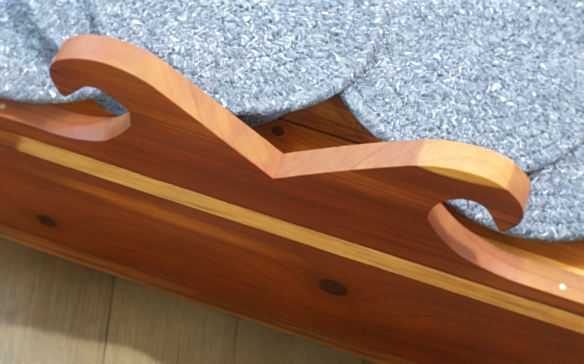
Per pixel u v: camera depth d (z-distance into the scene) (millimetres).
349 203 765
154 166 796
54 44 799
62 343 877
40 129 802
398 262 796
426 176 725
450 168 714
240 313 897
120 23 799
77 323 887
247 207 799
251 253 837
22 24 823
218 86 783
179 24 807
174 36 801
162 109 751
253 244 828
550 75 834
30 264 908
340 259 812
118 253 886
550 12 864
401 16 842
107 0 809
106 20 801
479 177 712
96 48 741
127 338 884
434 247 773
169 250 863
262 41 805
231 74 789
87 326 886
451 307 816
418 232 767
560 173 801
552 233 776
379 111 798
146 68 740
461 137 797
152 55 745
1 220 900
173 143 772
